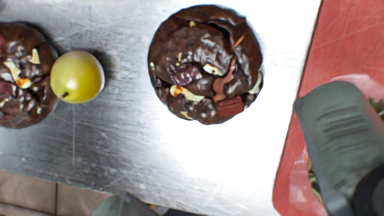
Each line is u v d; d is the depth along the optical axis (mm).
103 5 362
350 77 324
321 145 73
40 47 364
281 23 336
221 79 325
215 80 324
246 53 318
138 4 356
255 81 325
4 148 425
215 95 327
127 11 359
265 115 360
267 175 375
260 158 372
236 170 380
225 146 375
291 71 345
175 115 354
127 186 408
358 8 309
